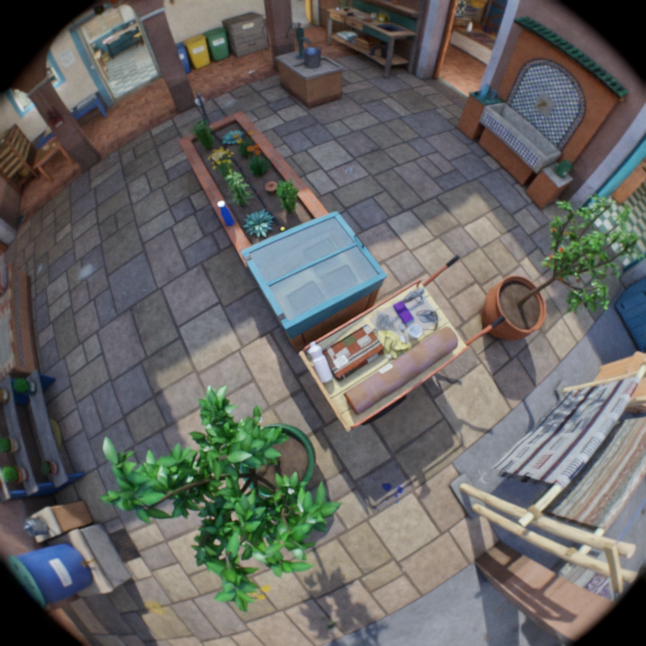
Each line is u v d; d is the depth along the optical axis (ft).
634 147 5.745
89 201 10.252
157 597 5.950
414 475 7.213
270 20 9.661
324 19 14.240
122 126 11.879
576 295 4.744
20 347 7.357
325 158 10.351
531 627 5.199
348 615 5.987
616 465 3.954
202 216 9.648
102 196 10.274
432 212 9.580
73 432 7.453
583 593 2.729
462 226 9.436
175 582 6.188
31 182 11.319
